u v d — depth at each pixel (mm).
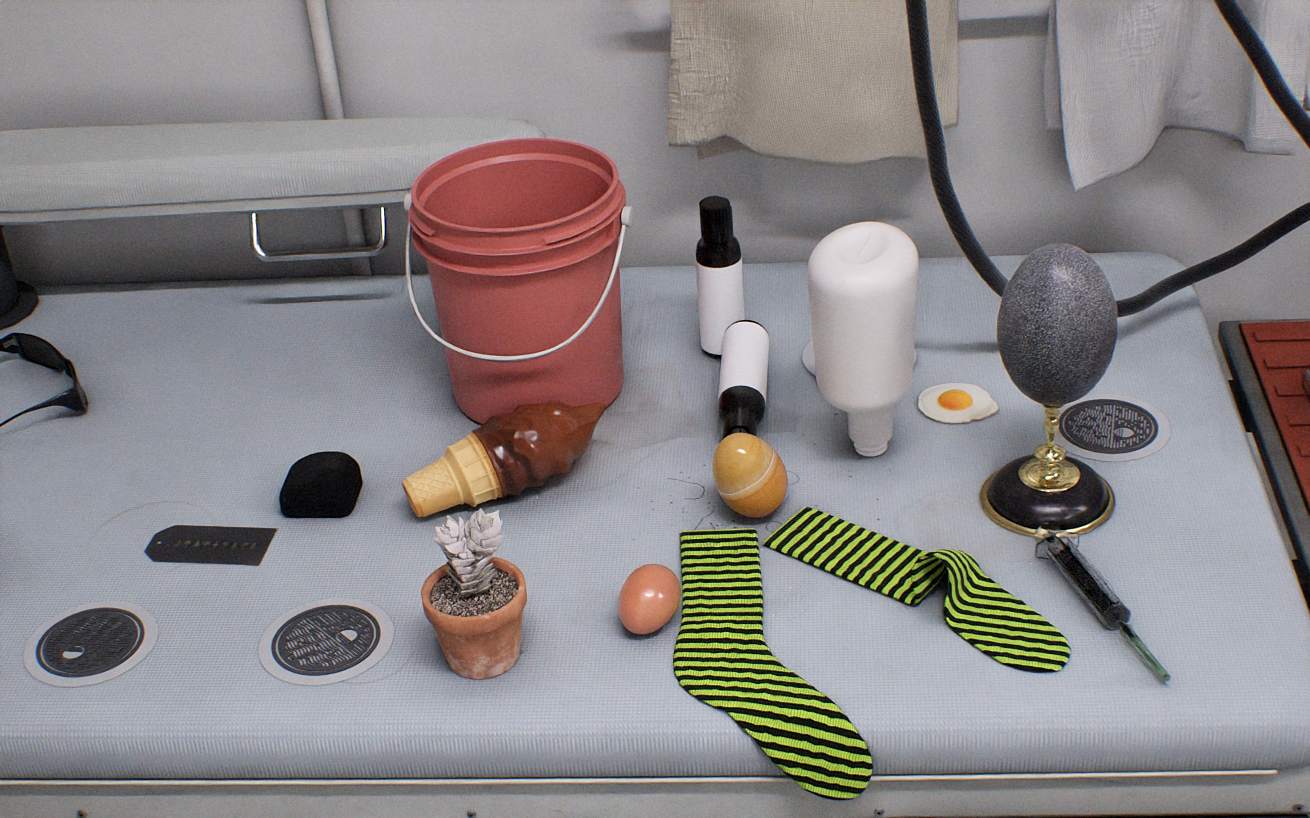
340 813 1370
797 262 1837
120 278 1948
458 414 1646
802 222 1863
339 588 1450
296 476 1524
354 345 1758
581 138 1828
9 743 1347
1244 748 1273
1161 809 1317
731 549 1450
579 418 1524
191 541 1514
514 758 1320
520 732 1313
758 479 1446
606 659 1358
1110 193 1824
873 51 1671
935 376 1642
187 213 1736
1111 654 1323
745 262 1891
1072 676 1307
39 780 1367
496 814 1360
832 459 1548
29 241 1931
